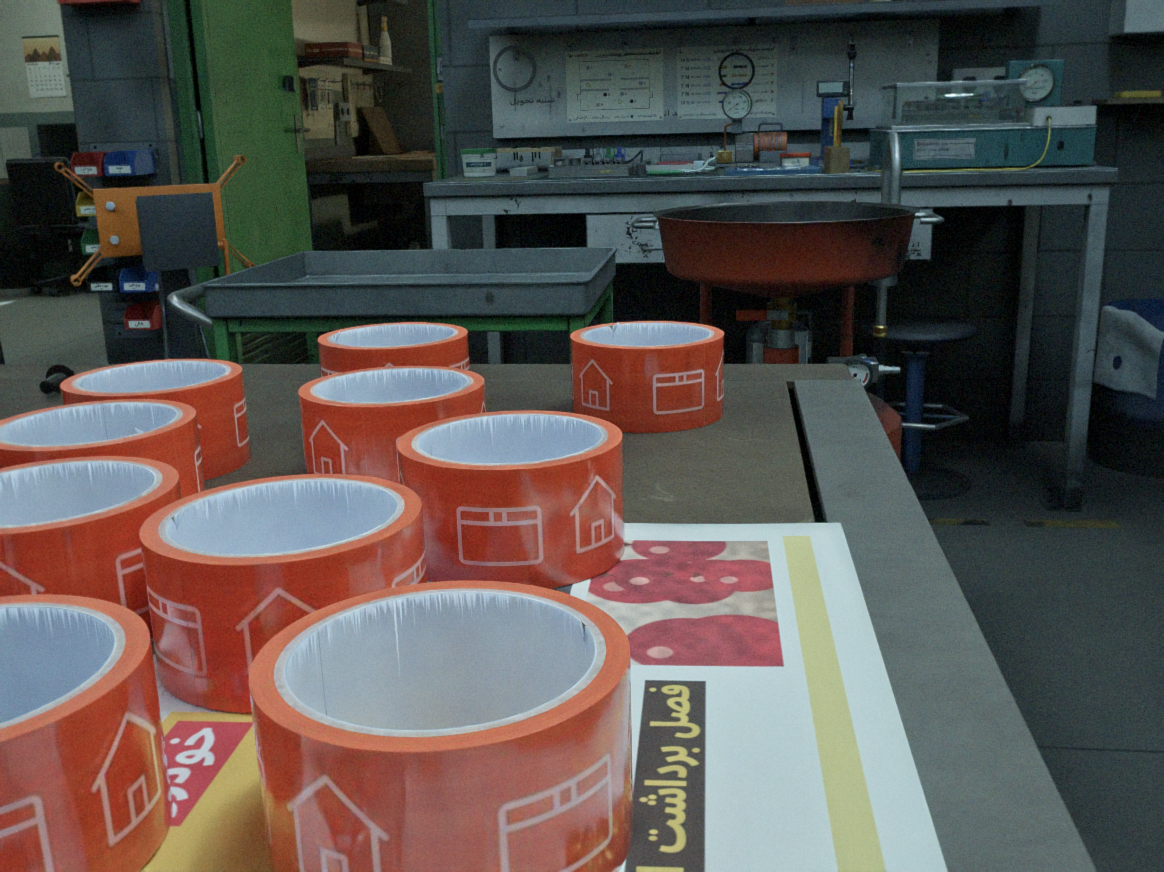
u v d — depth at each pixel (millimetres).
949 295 3586
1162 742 1917
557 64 3531
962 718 346
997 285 3559
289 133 4586
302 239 4736
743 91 3255
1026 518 2982
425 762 243
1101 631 2329
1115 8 3267
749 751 333
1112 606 2443
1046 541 2820
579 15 3281
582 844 265
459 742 246
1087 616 2399
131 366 656
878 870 278
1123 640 2287
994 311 3580
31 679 327
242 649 356
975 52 3393
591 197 2974
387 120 6172
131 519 404
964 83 2882
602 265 1867
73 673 325
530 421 519
